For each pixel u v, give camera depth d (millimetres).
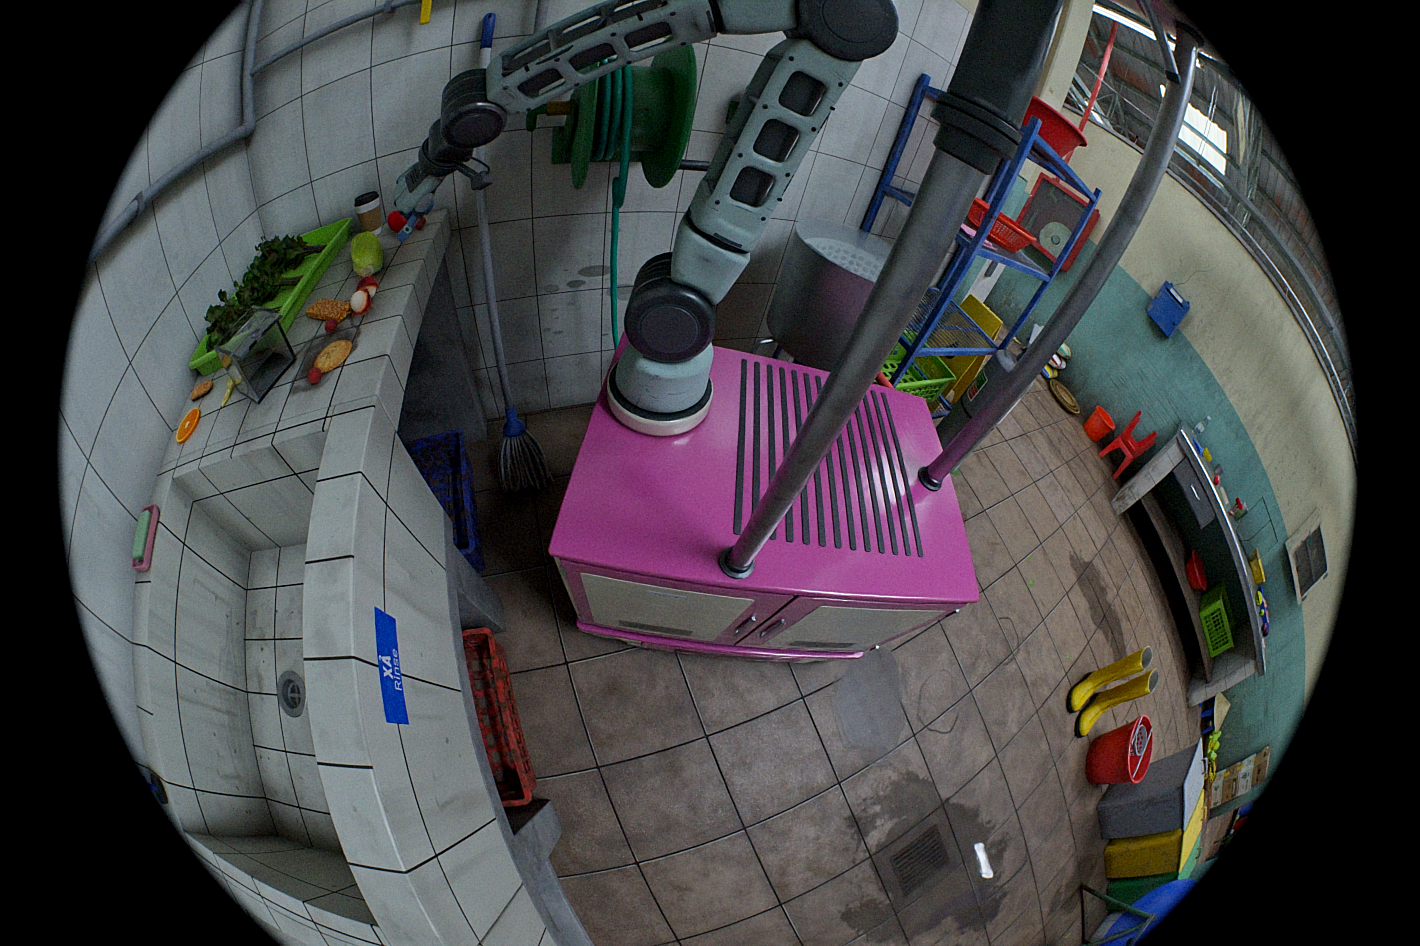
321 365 391
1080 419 2440
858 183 1085
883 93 810
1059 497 1773
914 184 1124
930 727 984
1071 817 681
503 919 189
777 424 758
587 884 587
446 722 364
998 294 3063
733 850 715
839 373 283
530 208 858
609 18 227
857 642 827
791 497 402
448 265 879
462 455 1088
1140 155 1137
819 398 313
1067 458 2032
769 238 1189
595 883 594
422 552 475
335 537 285
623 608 708
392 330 464
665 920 547
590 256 1044
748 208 424
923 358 1880
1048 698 1051
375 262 513
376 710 230
